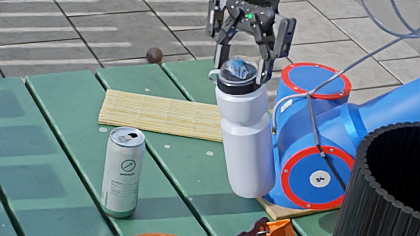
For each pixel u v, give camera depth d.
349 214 1.265
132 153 1.525
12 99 1.852
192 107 1.914
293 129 1.527
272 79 3.603
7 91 1.873
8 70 3.363
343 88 1.621
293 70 1.647
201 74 2.048
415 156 1.383
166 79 2.007
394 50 3.972
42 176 1.660
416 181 1.407
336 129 1.482
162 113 1.879
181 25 3.863
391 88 3.692
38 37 3.597
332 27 4.065
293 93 1.597
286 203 1.673
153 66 2.045
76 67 3.452
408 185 1.408
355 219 1.249
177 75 2.029
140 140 1.540
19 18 3.703
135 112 1.867
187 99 1.977
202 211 1.649
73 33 3.665
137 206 1.632
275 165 1.669
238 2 1.413
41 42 3.569
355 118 1.481
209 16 1.447
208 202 1.673
